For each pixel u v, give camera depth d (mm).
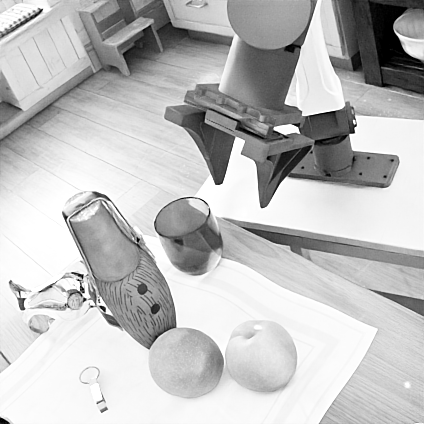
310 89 811
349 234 857
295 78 2667
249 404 643
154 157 2540
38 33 3063
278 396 639
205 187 1040
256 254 809
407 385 600
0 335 844
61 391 734
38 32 3053
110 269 627
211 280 798
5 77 3018
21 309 758
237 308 749
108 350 762
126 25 3410
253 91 478
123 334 775
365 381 620
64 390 734
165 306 671
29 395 744
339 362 646
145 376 714
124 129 2793
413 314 662
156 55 3292
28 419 716
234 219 958
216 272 805
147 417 670
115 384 718
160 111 2813
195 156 2453
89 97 3163
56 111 3166
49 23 3076
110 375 731
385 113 2281
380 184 902
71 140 2877
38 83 3165
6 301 2152
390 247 823
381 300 690
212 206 997
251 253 813
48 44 3124
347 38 2417
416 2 2011
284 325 708
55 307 757
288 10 390
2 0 3221
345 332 673
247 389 658
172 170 2430
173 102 2838
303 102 831
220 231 864
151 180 2424
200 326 746
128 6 3225
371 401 601
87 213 603
